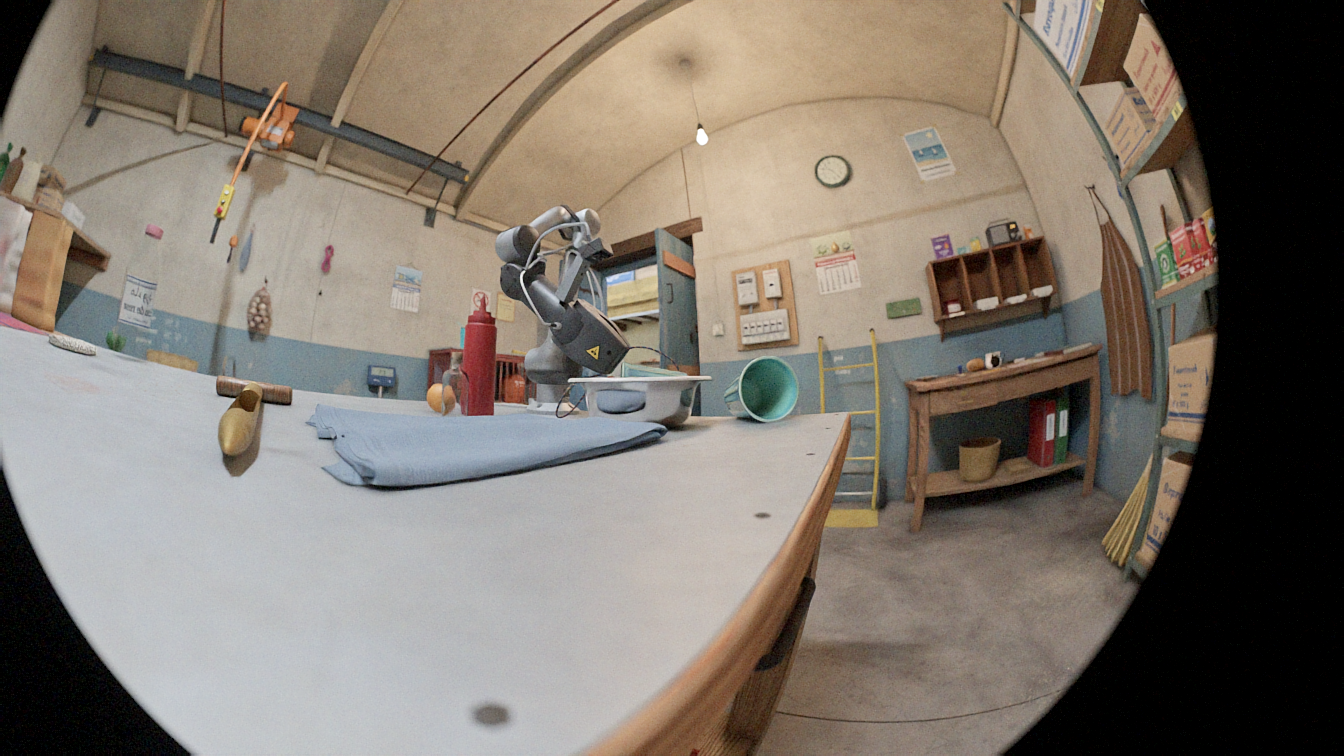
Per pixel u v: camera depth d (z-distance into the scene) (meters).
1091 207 0.434
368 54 1.588
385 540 0.086
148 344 0.953
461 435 0.238
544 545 0.102
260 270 1.716
